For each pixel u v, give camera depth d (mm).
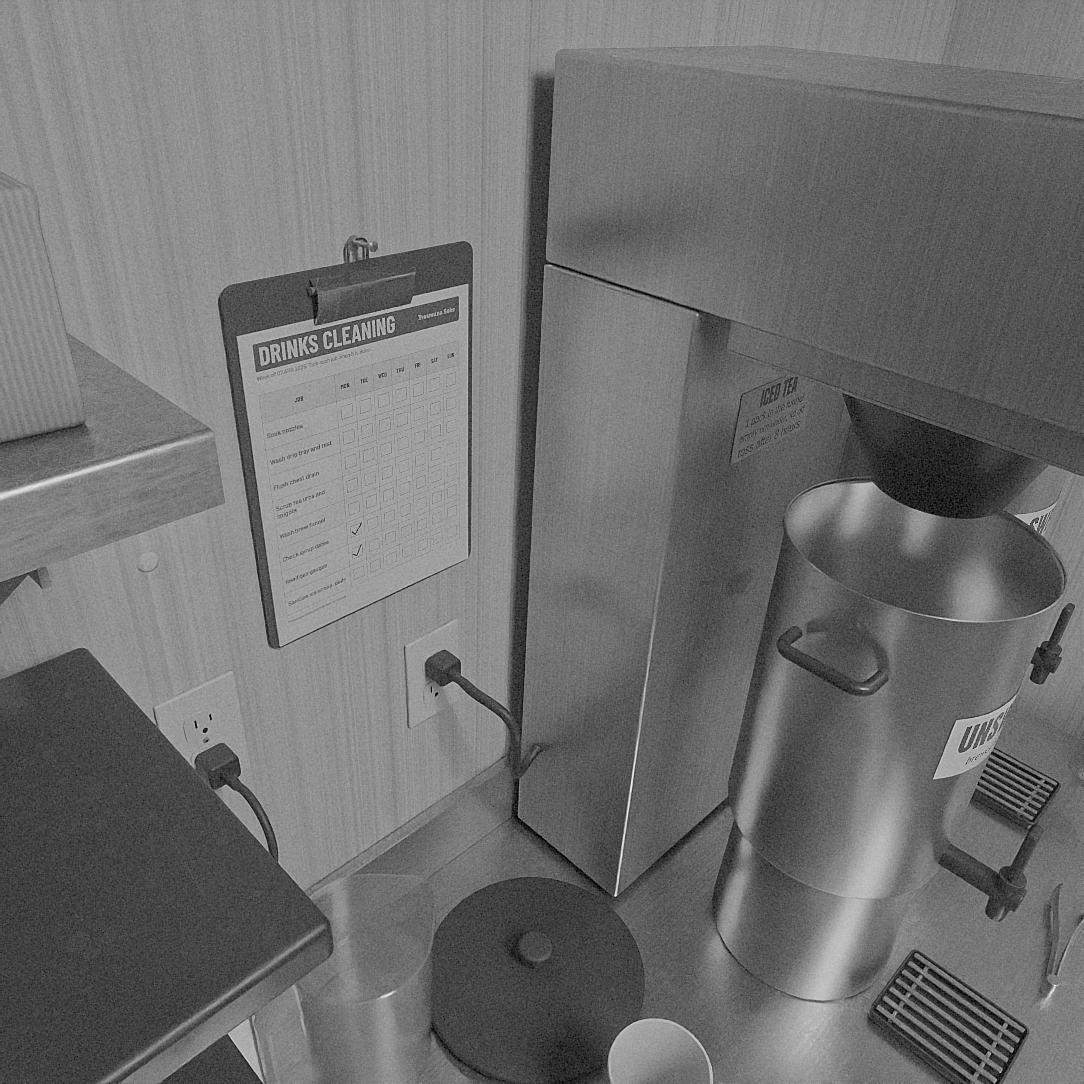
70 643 658
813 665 745
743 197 640
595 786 1030
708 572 902
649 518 818
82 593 649
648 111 669
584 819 1071
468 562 945
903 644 728
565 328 807
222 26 559
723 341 745
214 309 631
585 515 878
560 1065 912
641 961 1015
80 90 519
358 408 747
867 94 558
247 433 683
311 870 970
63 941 446
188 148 575
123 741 559
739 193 641
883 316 599
